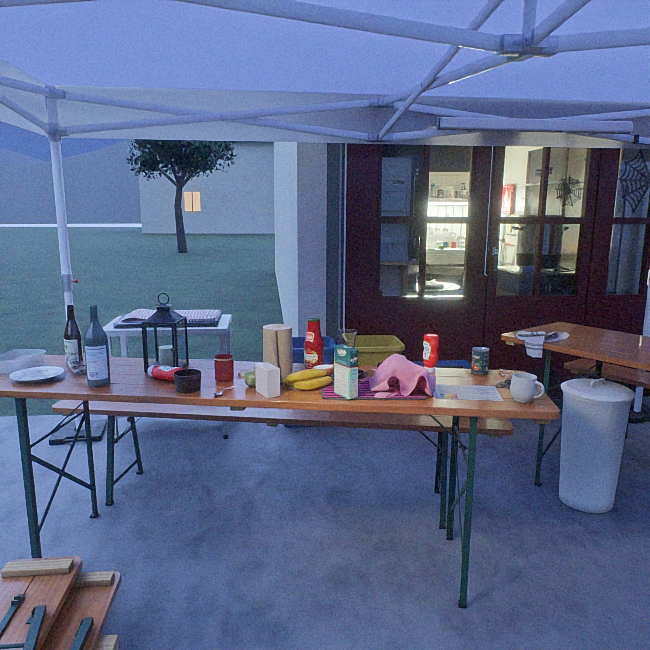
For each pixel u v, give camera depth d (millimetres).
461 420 2619
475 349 2295
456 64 3090
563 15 1300
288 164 5172
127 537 2499
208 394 2025
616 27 2771
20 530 2548
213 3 1418
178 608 2057
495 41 1508
